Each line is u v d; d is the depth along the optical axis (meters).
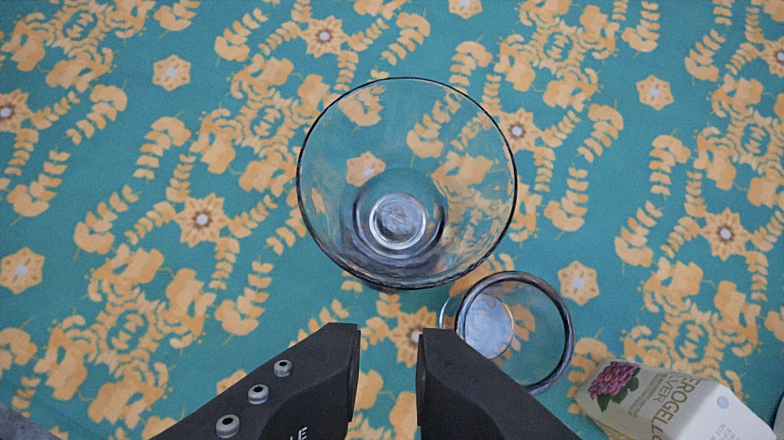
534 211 0.315
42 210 0.298
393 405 0.277
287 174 0.313
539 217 0.314
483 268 0.302
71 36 0.333
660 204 0.321
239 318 0.286
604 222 0.315
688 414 0.191
